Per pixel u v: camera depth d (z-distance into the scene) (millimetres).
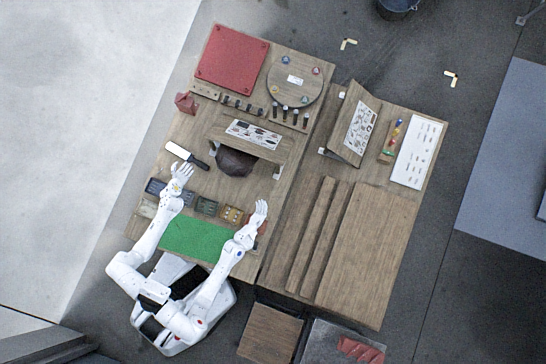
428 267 3735
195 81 3185
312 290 3219
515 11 4059
